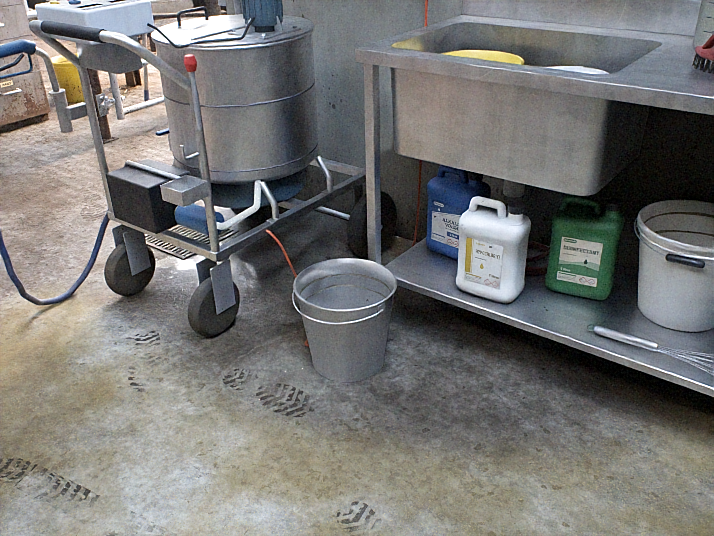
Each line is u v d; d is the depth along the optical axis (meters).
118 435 1.862
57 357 2.177
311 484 1.691
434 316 2.313
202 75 2.082
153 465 1.763
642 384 1.978
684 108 1.418
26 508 1.654
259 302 2.423
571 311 1.954
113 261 2.371
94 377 2.084
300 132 2.269
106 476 1.735
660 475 1.682
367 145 1.997
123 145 3.910
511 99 1.702
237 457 1.778
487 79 1.661
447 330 2.240
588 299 2.005
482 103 1.756
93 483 1.716
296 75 2.179
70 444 1.838
